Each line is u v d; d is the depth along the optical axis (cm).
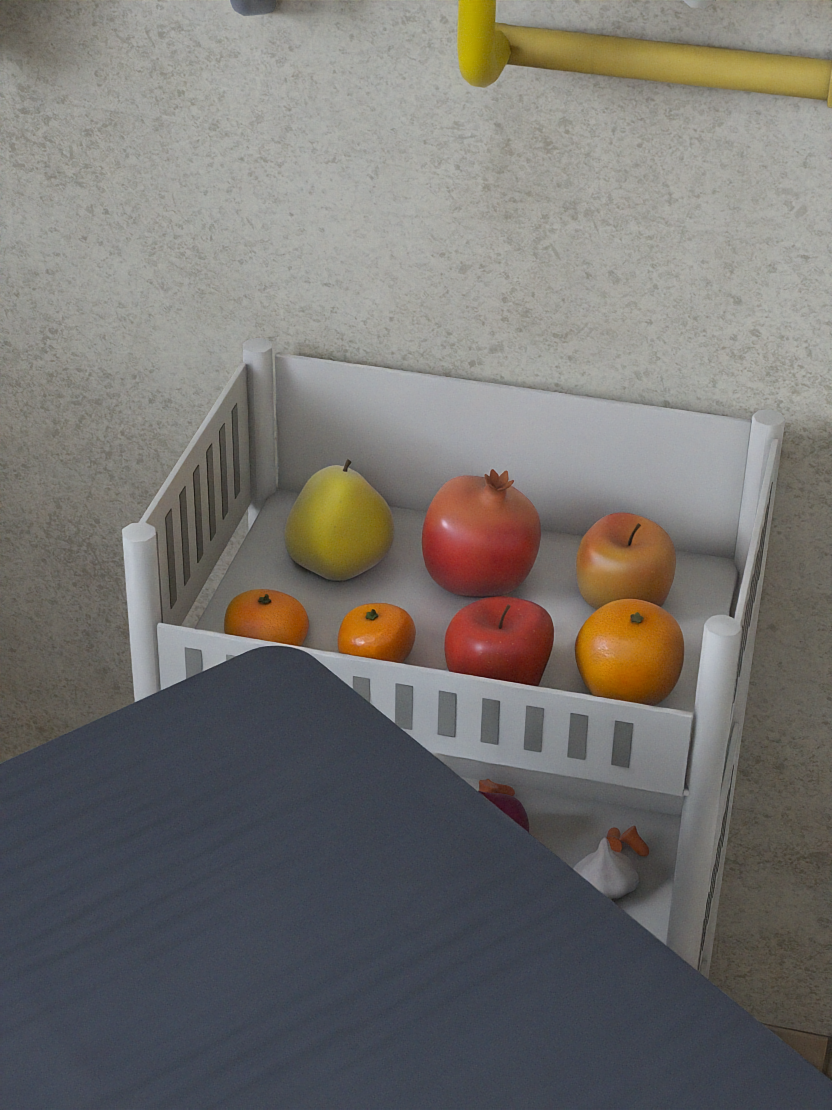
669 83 147.9
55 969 107.3
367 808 117.6
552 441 162.8
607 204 154.2
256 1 147.2
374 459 167.8
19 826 115.9
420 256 160.3
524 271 158.9
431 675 142.3
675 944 150.6
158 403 173.9
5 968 107.3
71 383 174.9
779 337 156.8
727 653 135.4
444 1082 101.8
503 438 163.8
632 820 180.1
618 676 145.5
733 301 156.1
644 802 180.8
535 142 152.8
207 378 171.3
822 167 148.6
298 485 171.1
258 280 165.0
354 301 163.9
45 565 186.6
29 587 188.5
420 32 150.3
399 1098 100.9
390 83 153.0
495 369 164.3
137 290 168.2
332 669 144.2
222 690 125.9
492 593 158.1
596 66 144.1
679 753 140.9
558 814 180.5
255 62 154.7
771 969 192.4
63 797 117.9
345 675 144.2
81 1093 100.8
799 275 153.6
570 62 144.4
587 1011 105.7
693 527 164.1
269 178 159.8
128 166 162.1
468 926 110.3
